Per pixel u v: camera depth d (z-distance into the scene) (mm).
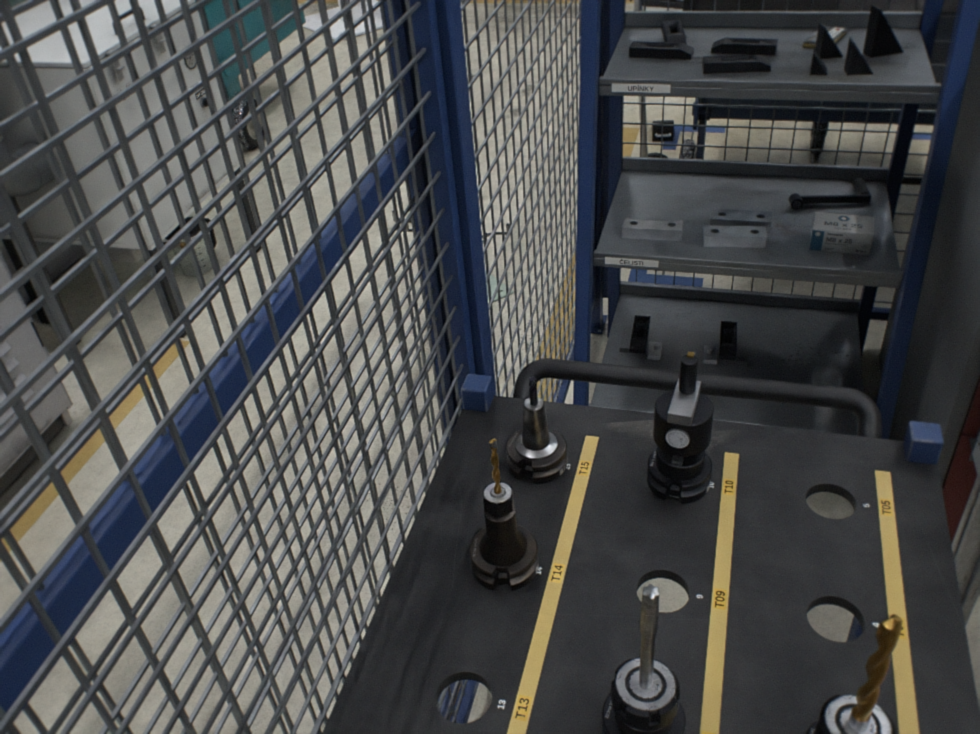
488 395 1010
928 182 1595
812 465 911
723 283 2648
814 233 1800
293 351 877
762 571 812
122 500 633
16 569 488
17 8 502
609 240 1916
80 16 486
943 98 1529
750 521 859
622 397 2062
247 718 757
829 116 2777
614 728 678
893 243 1821
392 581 835
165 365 2537
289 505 803
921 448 891
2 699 533
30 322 2144
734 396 995
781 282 2628
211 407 721
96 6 497
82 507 2114
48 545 2027
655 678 660
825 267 1746
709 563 824
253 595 1870
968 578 1138
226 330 2653
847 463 909
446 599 814
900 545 823
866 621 763
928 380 1748
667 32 1850
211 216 3238
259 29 3699
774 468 911
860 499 870
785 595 790
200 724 1645
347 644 1095
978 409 1537
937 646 739
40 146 471
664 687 658
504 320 2584
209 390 657
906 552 816
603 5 1977
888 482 884
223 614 1838
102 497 547
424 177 1154
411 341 2538
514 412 1010
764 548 832
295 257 759
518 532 817
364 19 948
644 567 826
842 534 838
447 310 1196
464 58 1074
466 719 1489
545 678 743
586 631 776
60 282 557
